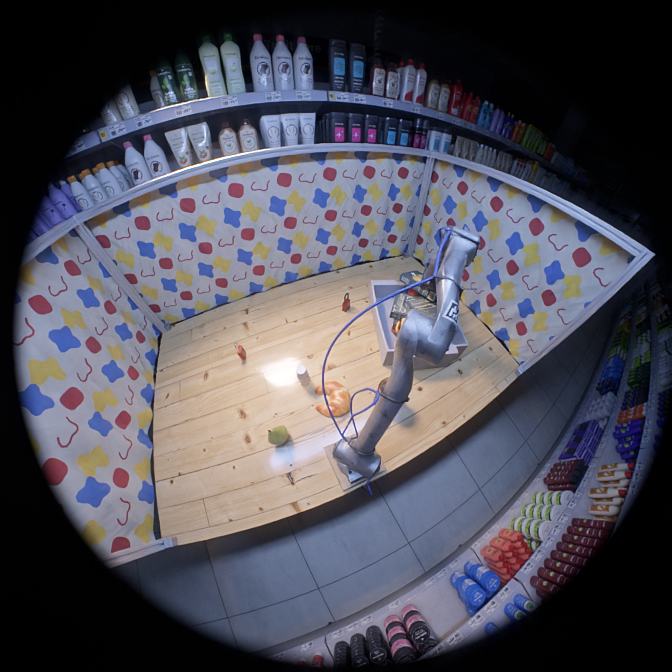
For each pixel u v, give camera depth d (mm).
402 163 753
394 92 605
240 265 841
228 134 535
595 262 369
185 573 637
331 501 1021
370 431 378
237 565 727
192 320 866
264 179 611
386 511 982
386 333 811
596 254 359
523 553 548
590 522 407
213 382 679
